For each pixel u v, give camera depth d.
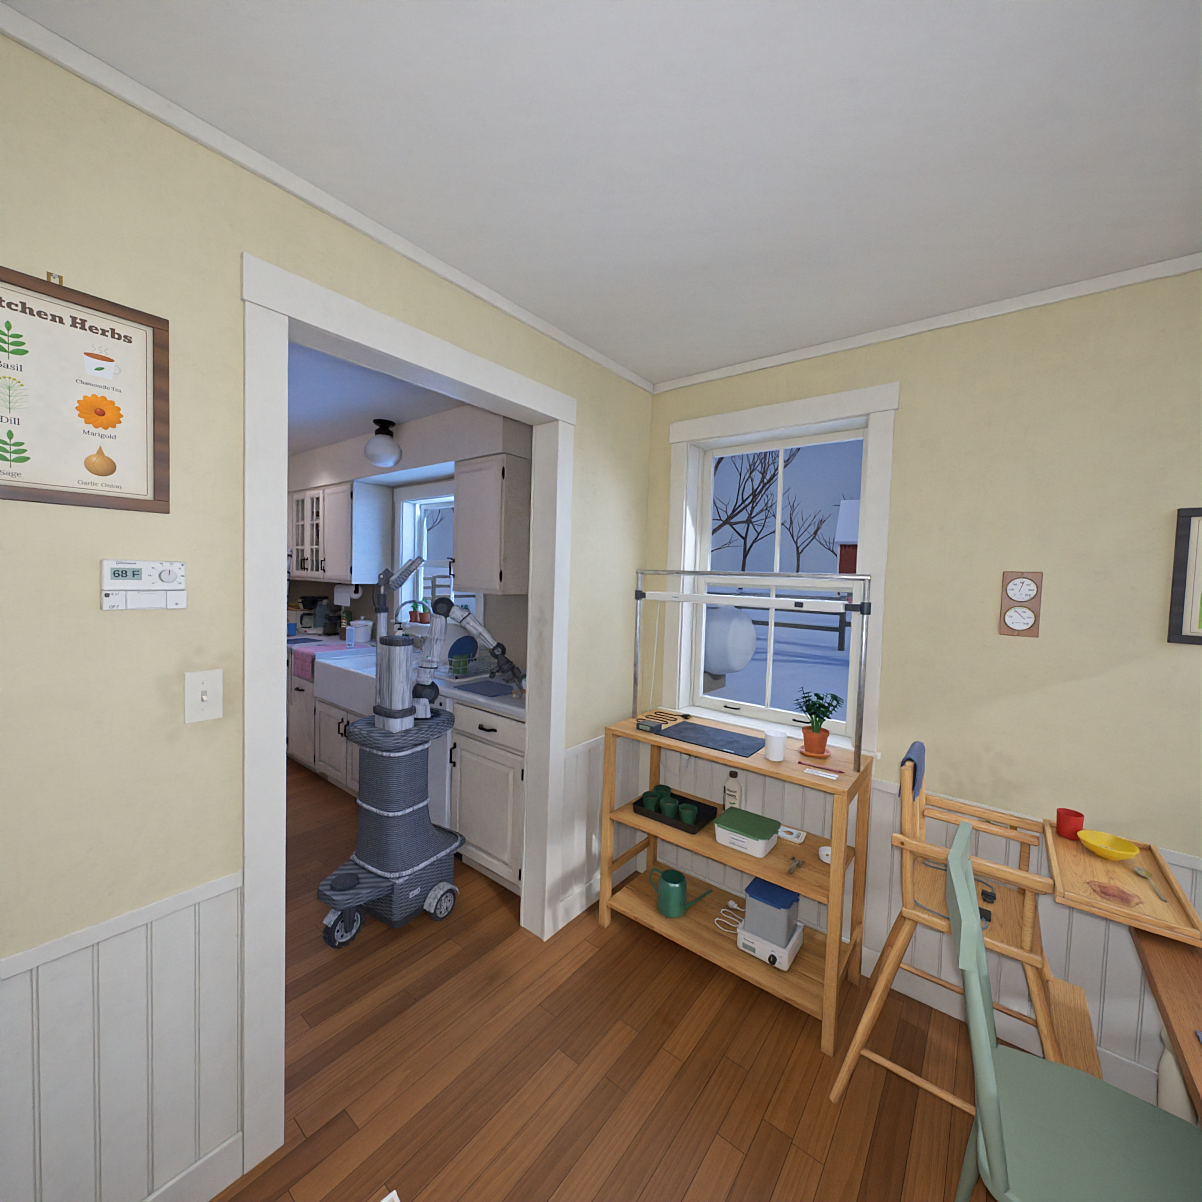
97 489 0.987
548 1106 1.430
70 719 0.981
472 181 1.227
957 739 1.760
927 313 1.756
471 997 1.787
